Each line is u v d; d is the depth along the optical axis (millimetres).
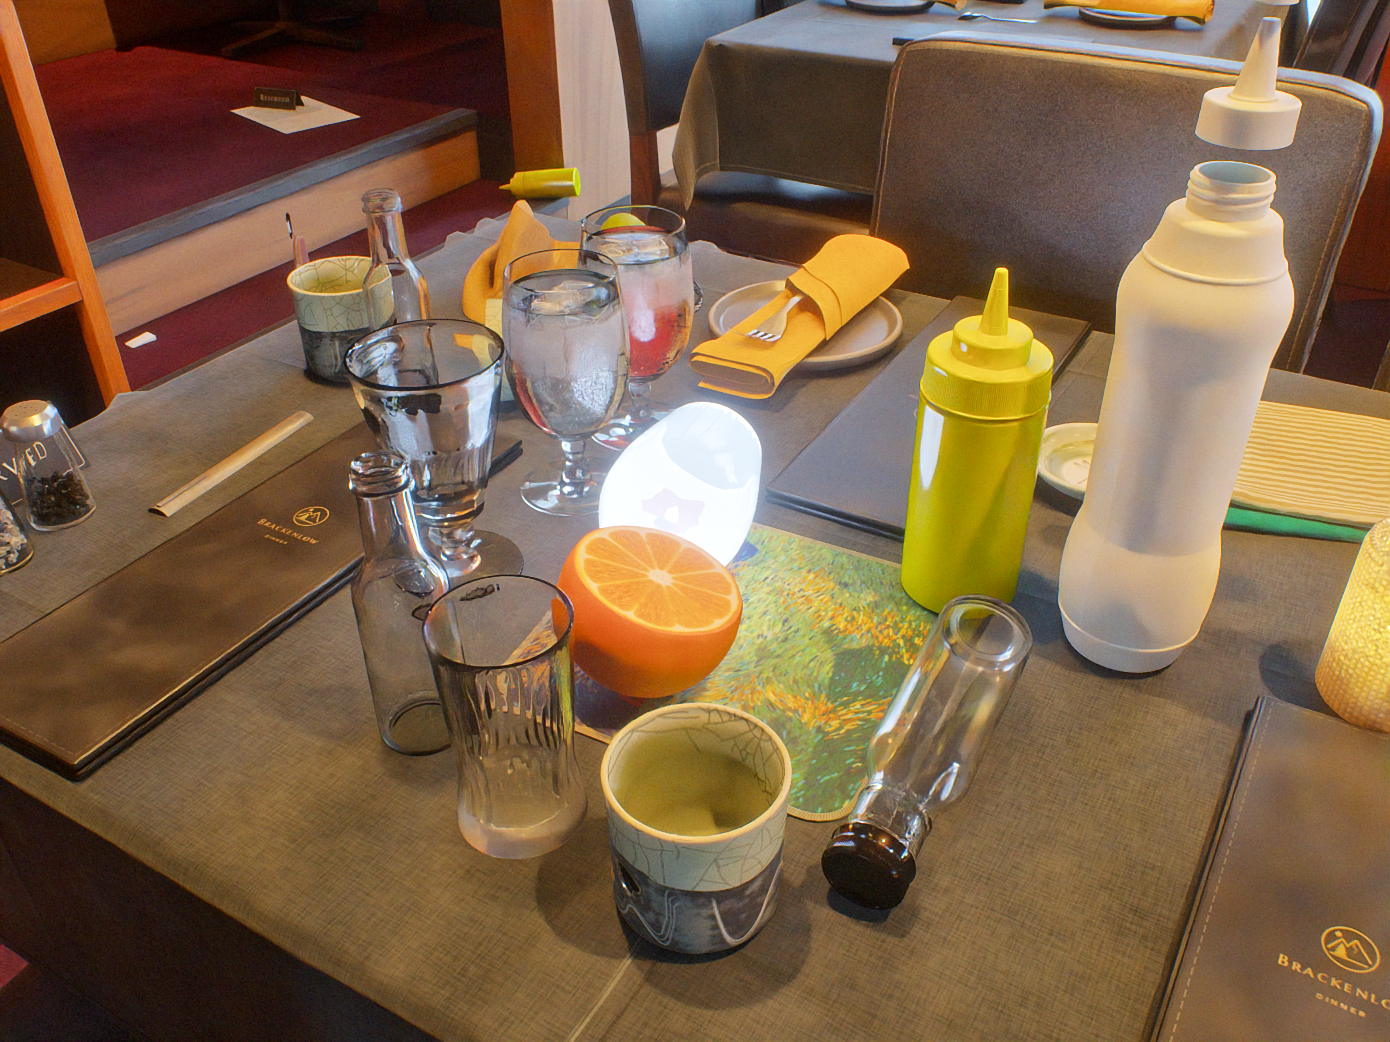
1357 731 615
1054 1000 501
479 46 3743
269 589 720
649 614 603
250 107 3167
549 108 3000
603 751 624
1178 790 599
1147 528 614
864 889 531
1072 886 550
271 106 3156
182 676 655
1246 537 782
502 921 536
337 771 613
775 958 519
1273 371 980
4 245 1806
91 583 748
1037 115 1158
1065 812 587
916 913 538
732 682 665
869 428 879
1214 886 534
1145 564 624
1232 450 590
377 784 605
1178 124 1094
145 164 2765
